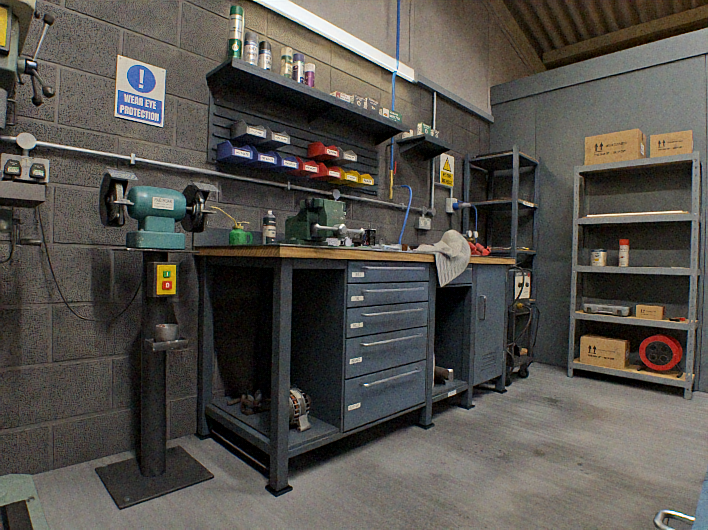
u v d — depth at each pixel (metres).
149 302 1.499
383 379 1.793
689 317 2.581
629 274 3.077
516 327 3.710
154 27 1.757
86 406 1.617
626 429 2.093
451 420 2.204
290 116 2.285
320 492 1.477
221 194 2.010
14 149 1.431
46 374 1.519
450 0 3.406
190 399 1.923
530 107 3.635
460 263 2.189
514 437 1.992
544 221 3.544
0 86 1.207
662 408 2.411
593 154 3.024
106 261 1.660
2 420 1.422
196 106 1.908
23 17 1.124
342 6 2.544
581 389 2.793
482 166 3.675
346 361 1.679
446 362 2.515
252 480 1.542
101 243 1.644
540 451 1.840
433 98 3.219
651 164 2.896
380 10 2.794
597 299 3.236
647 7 3.941
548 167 3.522
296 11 2.201
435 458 1.763
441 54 3.324
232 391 2.078
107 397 1.672
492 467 1.689
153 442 1.507
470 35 3.644
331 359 1.713
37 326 1.497
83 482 1.463
